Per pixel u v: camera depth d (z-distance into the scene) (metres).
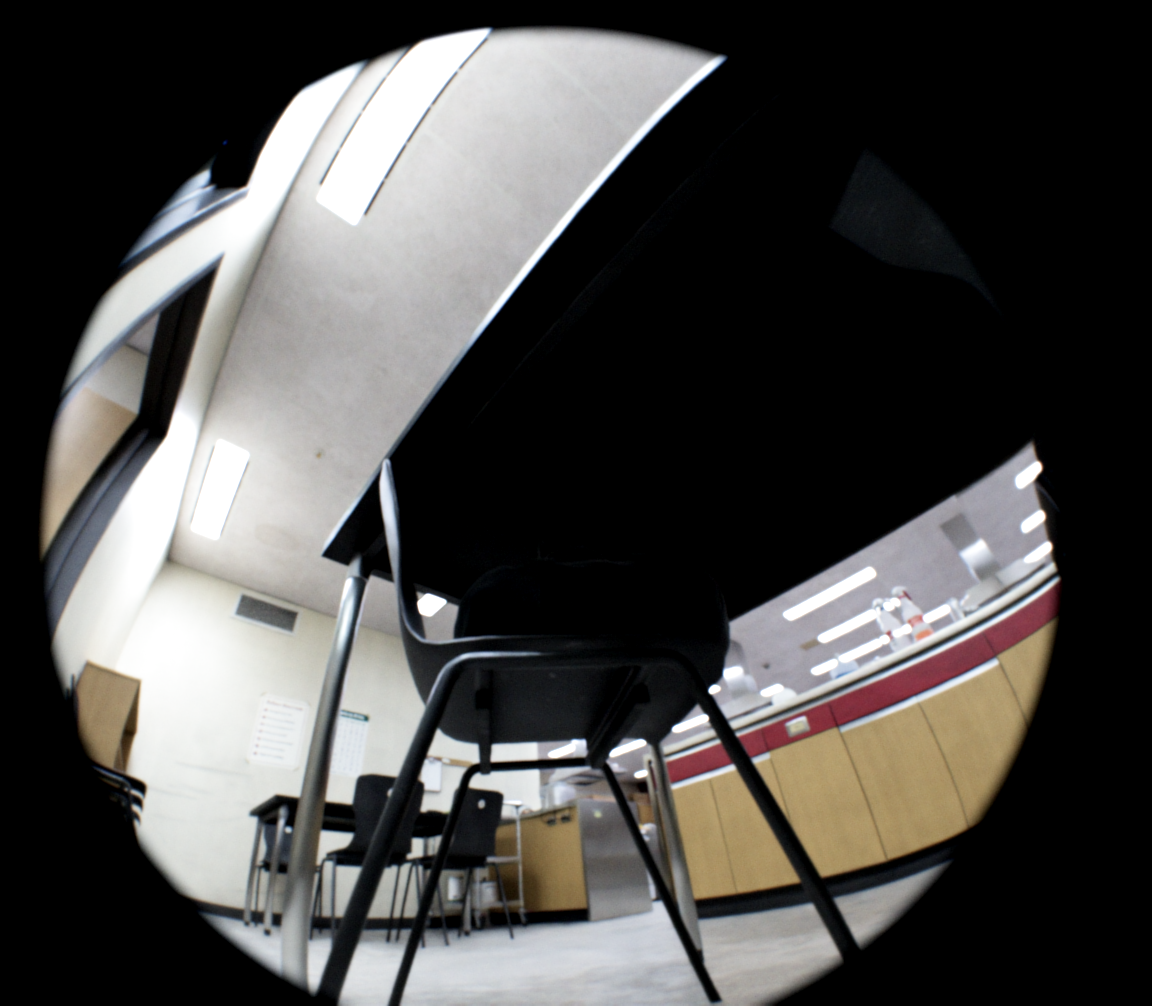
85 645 1.908
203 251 1.329
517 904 3.304
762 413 0.797
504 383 0.669
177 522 3.347
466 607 0.695
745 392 0.761
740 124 0.434
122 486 1.768
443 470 0.785
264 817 2.555
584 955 1.367
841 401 0.786
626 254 0.543
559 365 0.699
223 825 2.935
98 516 1.631
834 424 0.826
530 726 0.725
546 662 0.471
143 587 3.068
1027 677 1.431
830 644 6.137
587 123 1.766
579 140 1.819
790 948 0.872
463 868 2.591
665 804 1.186
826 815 1.845
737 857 2.057
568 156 1.868
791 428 0.827
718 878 2.077
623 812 0.761
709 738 2.432
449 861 2.377
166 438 2.034
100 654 2.324
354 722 4.096
